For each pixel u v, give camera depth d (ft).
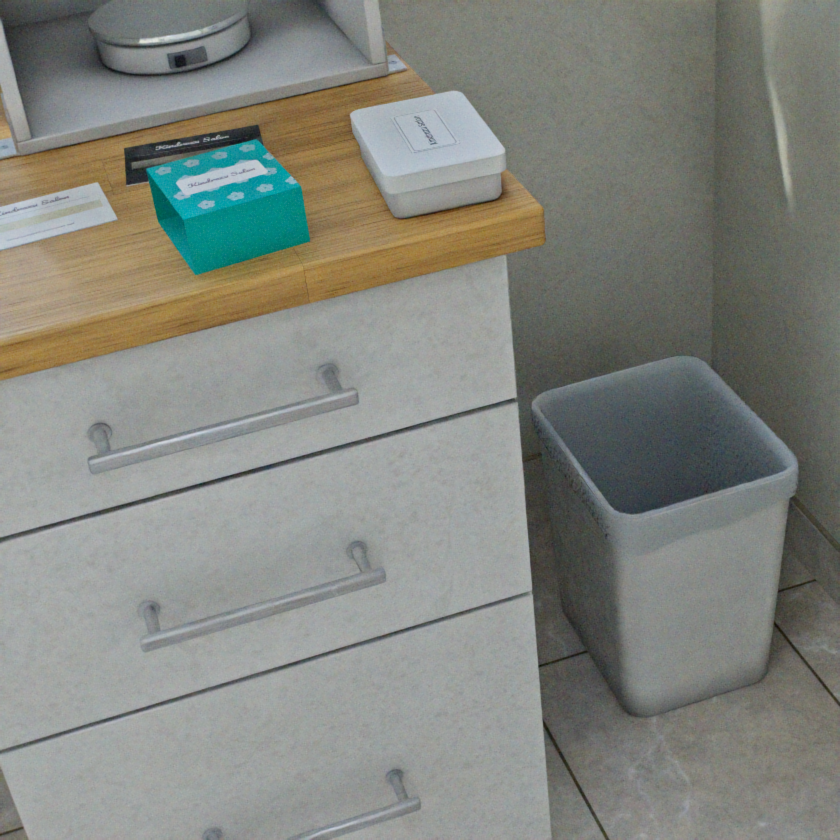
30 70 4.110
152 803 3.841
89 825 3.811
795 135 5.039
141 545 3.400
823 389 5.325
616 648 5.109
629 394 5.369
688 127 5.588
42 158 3.681
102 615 3.470
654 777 5.014
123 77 3.987
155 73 3.951
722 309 5.988
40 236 3.301
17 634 3.422
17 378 3.078
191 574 3.489
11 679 3.484
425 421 3.471
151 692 3.642
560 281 5.774
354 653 3.787
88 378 3.130
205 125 3.749
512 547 3.767
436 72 5.145
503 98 5.280
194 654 3.621
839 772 4.950
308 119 3.711
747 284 5.704
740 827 4.804
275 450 3.379
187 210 3.036
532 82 5.282
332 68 3.880
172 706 3.687
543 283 5.754
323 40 4.065
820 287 5.148
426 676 3.912
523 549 3.783
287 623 3.663
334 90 3.855
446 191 3.172
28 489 3.227
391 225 3.175
